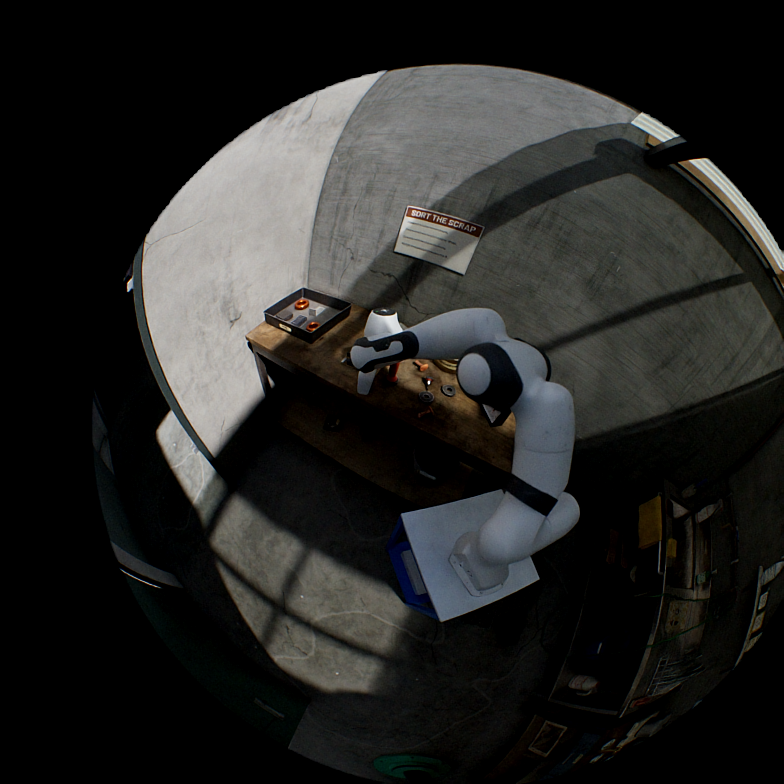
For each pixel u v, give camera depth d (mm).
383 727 561
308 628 919
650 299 723
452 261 919
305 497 1387
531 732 565
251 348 1009
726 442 923
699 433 1001
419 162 579
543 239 740
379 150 523
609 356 986
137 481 608
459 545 749
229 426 1054
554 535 485
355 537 1370
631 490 1527
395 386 977
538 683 1012
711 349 691
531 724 630
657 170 257
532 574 785
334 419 1523
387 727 570
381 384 962
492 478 1014
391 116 338
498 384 401
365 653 949
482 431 987
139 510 516
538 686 993
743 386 666
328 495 1454
